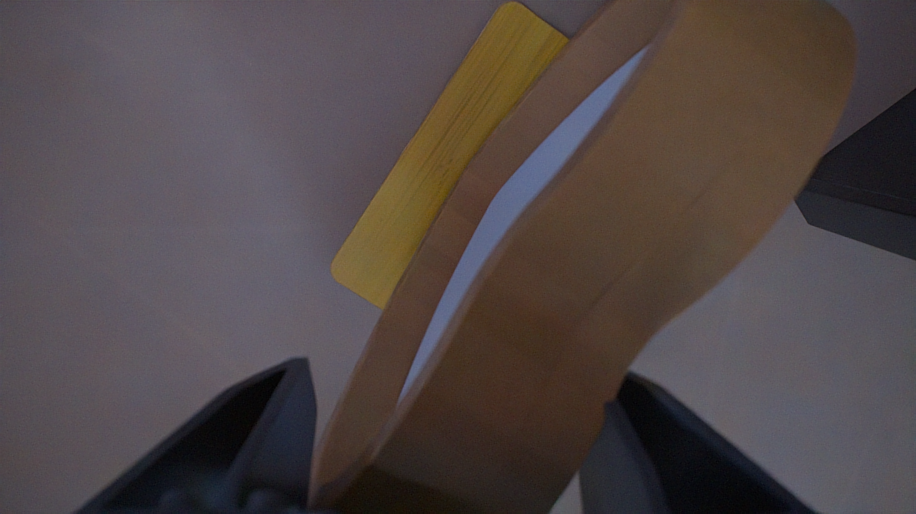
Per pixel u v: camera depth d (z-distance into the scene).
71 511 0.259
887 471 0.274
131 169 0.230
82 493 0.258
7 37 0.218
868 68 0.235
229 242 0.238
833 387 0.264
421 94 0.229
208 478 0.106
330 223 0.238
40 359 0.244
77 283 0.238
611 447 0.096
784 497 0.090
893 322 0.259
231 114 0.228
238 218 0.236
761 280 0.252
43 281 0.237
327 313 0.246
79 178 0.230
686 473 0.106
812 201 0.230
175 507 0.057
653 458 0.112
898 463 0.274
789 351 0.259
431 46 0.226
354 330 0.248
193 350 0.246
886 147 0.216
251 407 0.109
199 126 0.228
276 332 0.246
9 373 0.245
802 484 0.273
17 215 0.232
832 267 0.252
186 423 0.100
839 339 0.259
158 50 0.222
